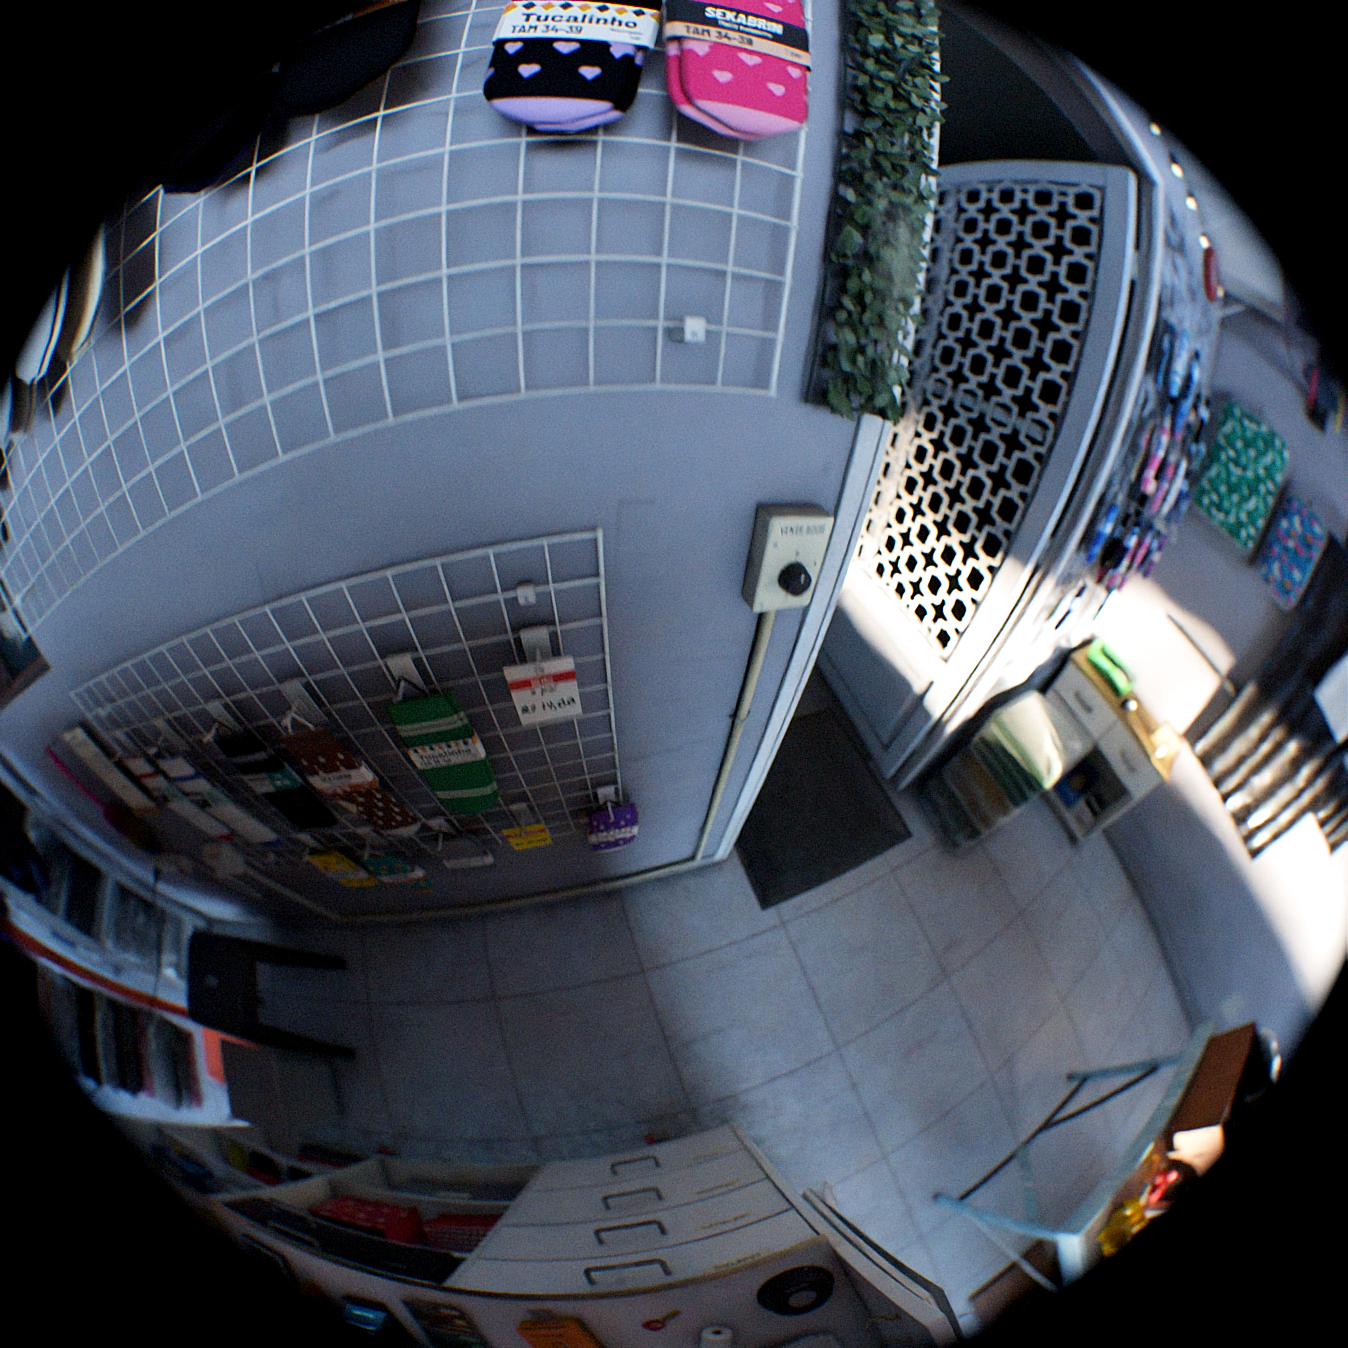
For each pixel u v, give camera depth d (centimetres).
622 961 100.0
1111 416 44.3
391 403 22.5
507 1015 83.8
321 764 37.1
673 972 98.6
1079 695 117.1
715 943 105.4
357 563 30.1
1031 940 94.8
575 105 7.6
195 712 29.7
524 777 60.9
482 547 34.2
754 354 28.7
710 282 23.3
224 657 28.3
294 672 34.1
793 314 26.5
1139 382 34.9
